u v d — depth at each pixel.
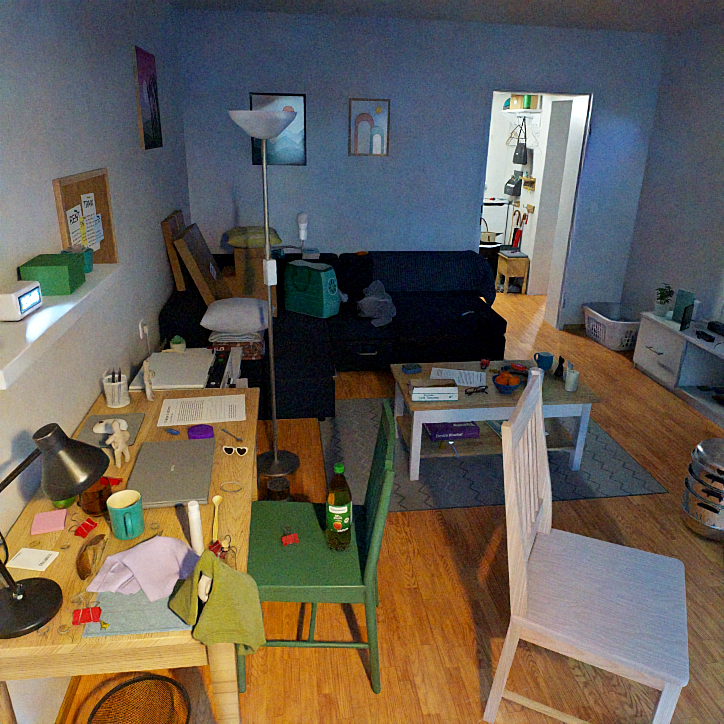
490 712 1.760
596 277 5.235
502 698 1.859
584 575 1.744
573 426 3.598
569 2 3.557
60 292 1.521
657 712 1.491
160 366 2.456
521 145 6.190
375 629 1.766
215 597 1.148
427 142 4.606
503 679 1.694
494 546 2.551
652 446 3.395
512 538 1.521
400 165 4.645
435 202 4.792
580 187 4.894
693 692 1.883
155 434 1.909
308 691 1.869
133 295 2.776
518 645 2.056
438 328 4.145
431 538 2.594
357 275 4.630
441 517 2.736
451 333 4.173
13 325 1.292
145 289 3.020
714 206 4.123
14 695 1.455
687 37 4.321
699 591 2.311
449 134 4.605
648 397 4.029
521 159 6.180
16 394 1.538
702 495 2.567
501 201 6.870
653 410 3.840
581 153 4.825
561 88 4.574
